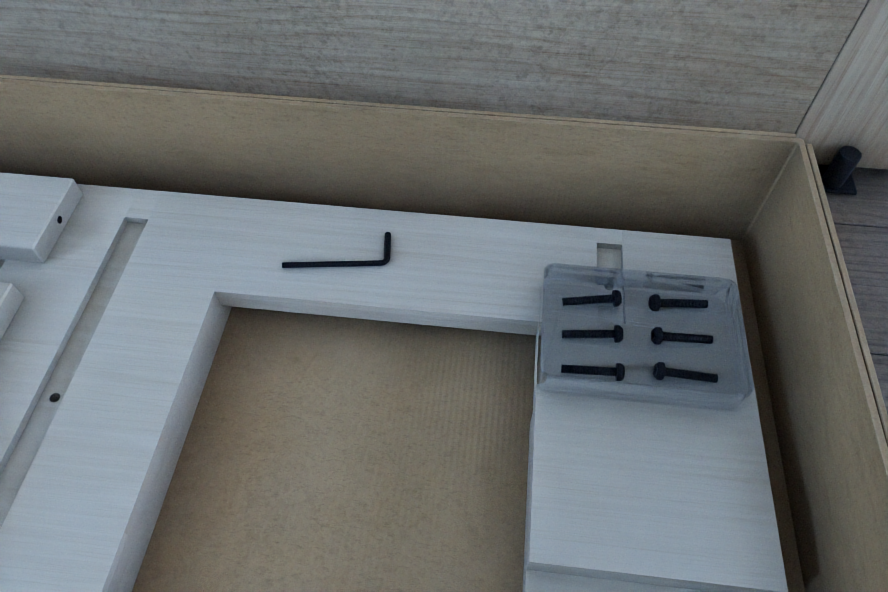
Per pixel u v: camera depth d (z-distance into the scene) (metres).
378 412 0.470
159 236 0.513
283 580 0.408
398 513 0.430
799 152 0.466
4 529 0.389
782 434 0.452
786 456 0.444
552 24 0.510
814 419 0.411
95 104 0.514
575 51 0.527
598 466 0.410
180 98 0.499
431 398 0.476
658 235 0.513
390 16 0.520
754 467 0.410
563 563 0.378
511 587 0.405
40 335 0.463
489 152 0.508
